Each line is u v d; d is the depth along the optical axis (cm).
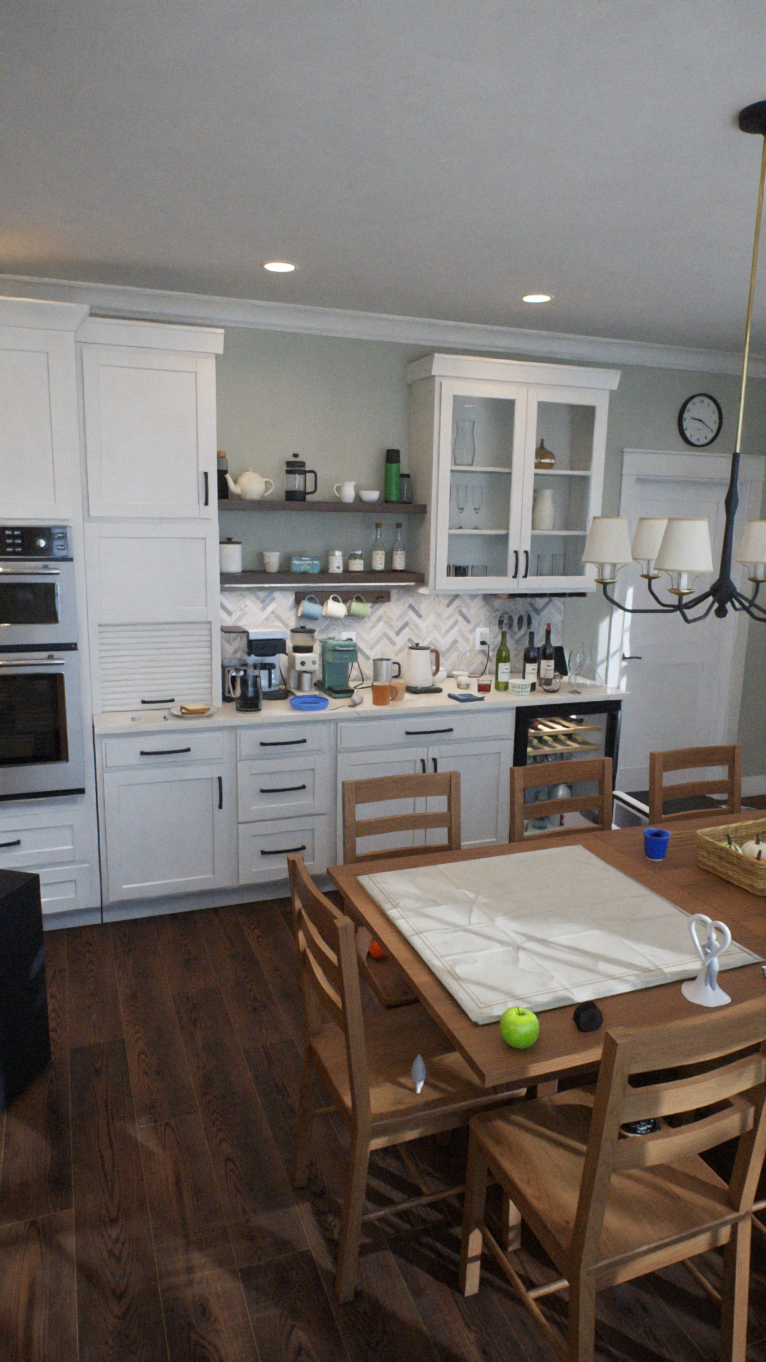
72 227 295.5
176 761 365.8
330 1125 255.5
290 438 419.3
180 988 327.1
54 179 252.3
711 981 187.1
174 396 358.3
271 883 394.2
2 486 323.0
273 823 386.6
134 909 381.4
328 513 433.2
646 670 535.9
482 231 291.3
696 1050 147.7
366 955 264.5
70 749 346.4
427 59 181.5
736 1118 160.4
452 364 405.6
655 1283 204.6
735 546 534.0
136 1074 276.7
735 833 266.3
